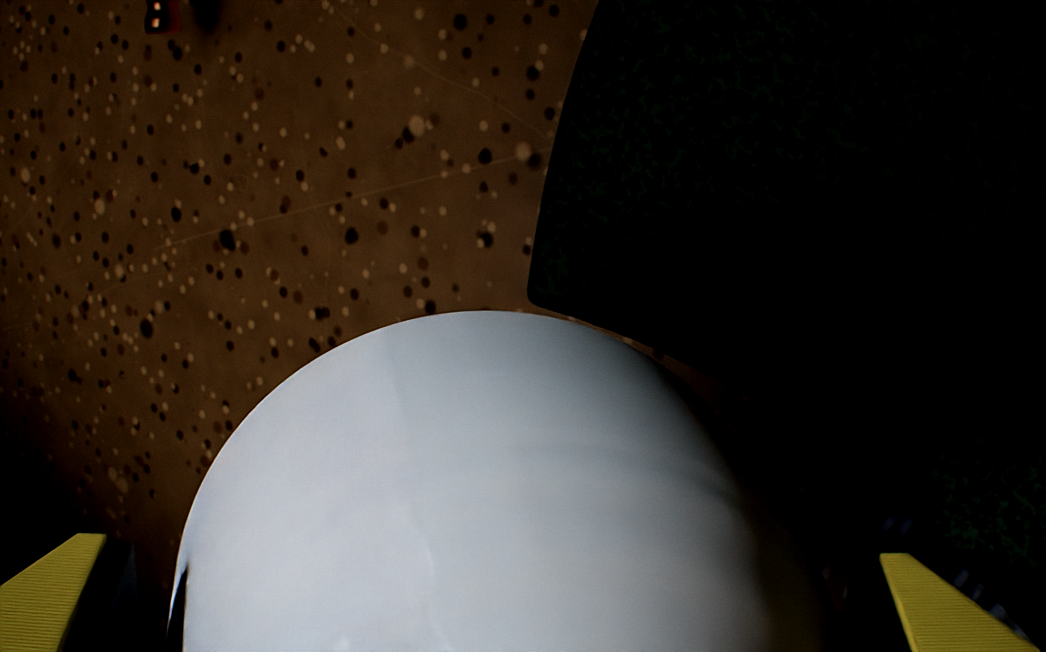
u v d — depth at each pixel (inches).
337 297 9.48
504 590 3.49
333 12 9.09
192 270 10.20
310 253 9.55
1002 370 5.99
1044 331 5.85
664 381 4.70
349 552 3.71
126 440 10.94
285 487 4.09
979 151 5.88
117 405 10.92
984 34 5.77
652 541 3.67
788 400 6.58
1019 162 5.79
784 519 4.25
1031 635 6.11
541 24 8.27
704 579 3.63
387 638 3.47
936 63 5.91
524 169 8.51
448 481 3.80
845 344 6.38
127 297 10.64
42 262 11.15
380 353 4.65
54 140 10.83
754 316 6.60
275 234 9.69
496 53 8.47
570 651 3.36
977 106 5.85
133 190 10.41
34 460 11.66
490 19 8.45
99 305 10.84
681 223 6.73
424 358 4.49
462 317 4.86
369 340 4.82
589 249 7.03
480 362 4.39
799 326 6.49
